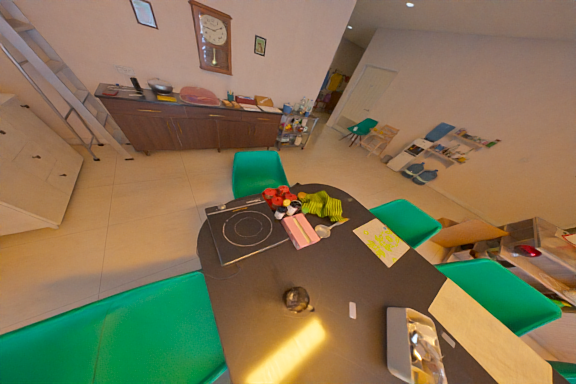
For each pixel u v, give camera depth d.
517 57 2.127
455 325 0.656
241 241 0.649
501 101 2.329
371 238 0.916
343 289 0.655
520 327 0.798
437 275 0.832
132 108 1.423
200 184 1.760
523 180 2.372
